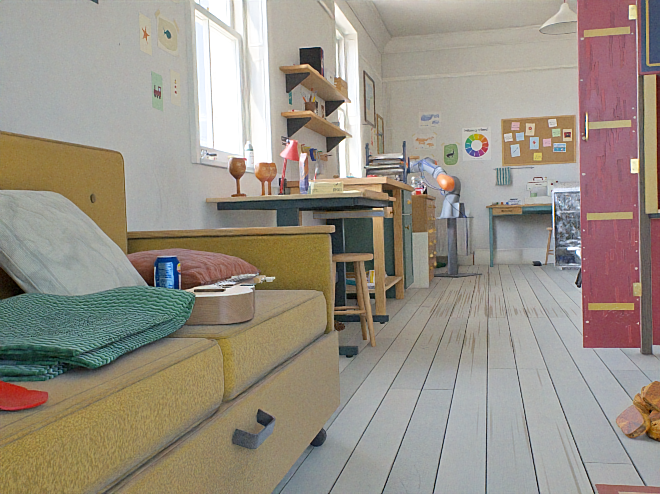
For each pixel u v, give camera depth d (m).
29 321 1.251
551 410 2.474
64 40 2.484
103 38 2.737
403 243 6.013
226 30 4.457
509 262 9.754
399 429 2.307
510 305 5.349
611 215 3.367
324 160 6.301
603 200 3.372
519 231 9.732
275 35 4.978
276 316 1.742
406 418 2.431
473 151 9.801
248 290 1.573
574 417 2.381
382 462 2.001
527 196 9.693
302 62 5.487
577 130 9.535
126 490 0.954
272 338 1.676
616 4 3.325
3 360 1.034
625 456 1.991
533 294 6.028
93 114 2.653
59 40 2.455
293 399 1.735
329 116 6.623
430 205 7.120
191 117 3.506
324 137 6.399
